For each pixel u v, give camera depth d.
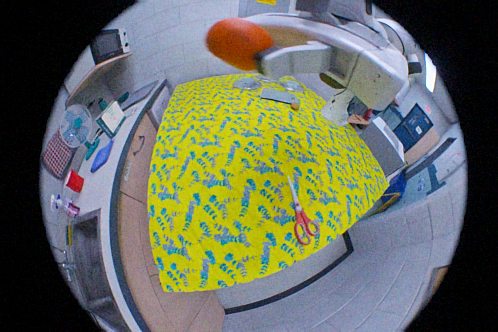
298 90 0.683
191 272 0.221
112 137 0.275
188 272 0.220
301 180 0.365
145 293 0.155
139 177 0.371
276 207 0.321
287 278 0.829
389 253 0.399
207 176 0.345
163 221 0.270
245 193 0.331
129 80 0.414
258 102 0.558
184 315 0.231
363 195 0.361
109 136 0.259
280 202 0.328
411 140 1.643
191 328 0.192
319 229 0.288
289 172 0.374
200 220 0.287
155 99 0.525
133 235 0.247
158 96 0.547
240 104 0.535
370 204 0.346
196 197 0.313
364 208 0.336
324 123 0.539
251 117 0.487
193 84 0.686
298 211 0.314
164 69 0.547
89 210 0.134
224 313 0.545
